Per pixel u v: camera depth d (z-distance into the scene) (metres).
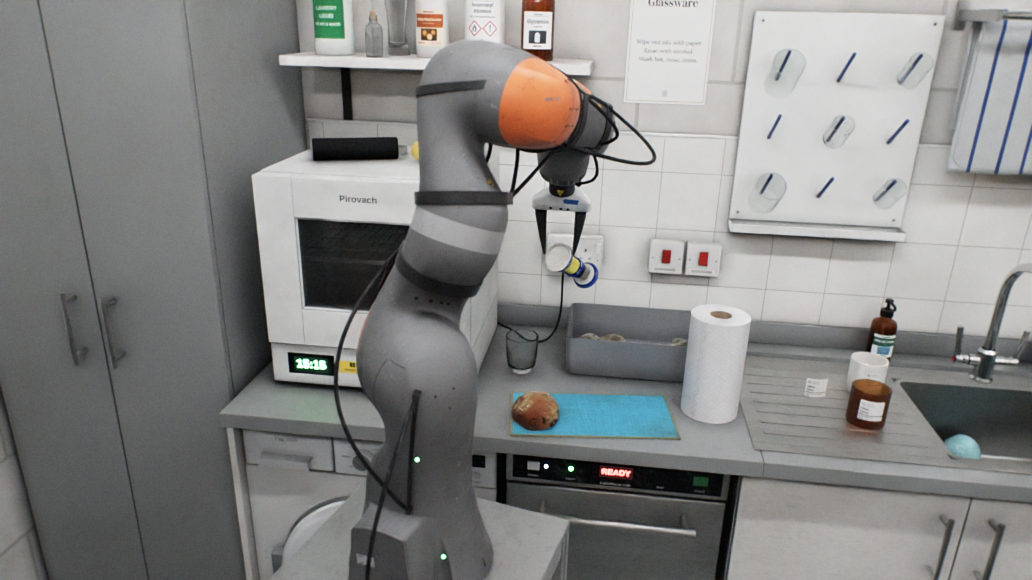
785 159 1.851
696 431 1.589
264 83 1.755
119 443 1.785
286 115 1.884
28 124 1.526
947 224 1.868
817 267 1.949
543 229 1.601
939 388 1.822
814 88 1.785
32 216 1.600
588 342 1.782
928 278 1.921
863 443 1.553
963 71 1.702
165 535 1.868
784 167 1.858
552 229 2.009
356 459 1.666
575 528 1.640
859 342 1.992
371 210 1.540
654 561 1.643
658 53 1.823
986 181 1.820
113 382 1.724
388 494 1.114
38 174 1.563
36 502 1.887
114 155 1.525
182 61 1.437
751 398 1.726
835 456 1.506
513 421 1.604
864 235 1.843
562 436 1.554
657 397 1.719
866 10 1.731
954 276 1.910
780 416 1.651
